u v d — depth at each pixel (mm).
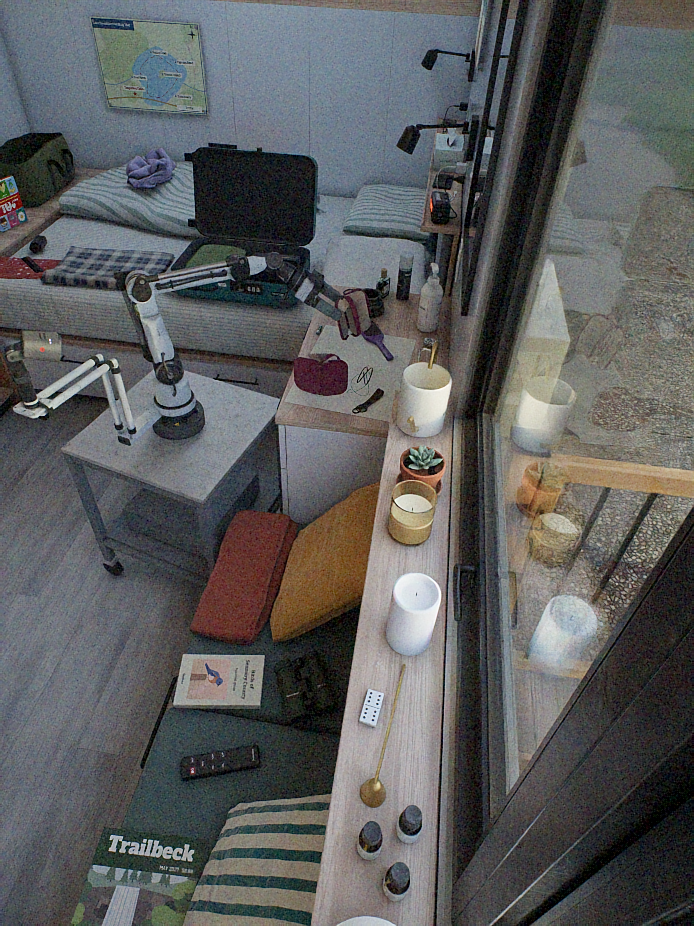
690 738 239
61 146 3196
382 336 1883
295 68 3000
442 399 1225
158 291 1532
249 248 2639
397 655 918
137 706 1834
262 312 2424
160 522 1947
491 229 1078
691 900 256
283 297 1691
